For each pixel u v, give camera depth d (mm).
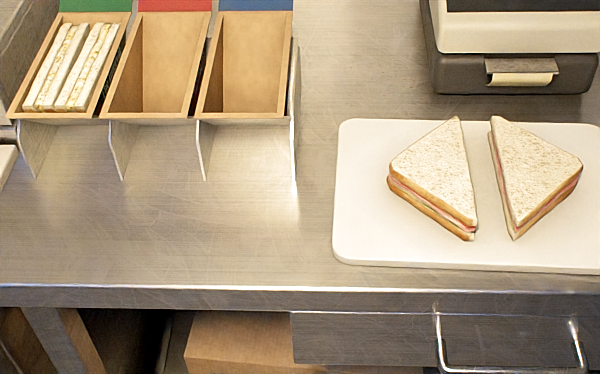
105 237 716
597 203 708
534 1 781
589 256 662
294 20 983
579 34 776
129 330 1306
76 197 757
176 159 794
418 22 968
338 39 947
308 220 722
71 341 812
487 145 773
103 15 820
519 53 797
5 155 835
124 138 777
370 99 855
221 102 803
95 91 719
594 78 868
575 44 786
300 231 712
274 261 687
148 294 678
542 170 700
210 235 713
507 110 832
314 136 812
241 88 813
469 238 676
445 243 679
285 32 781
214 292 671
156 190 760
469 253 670
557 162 707
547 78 786
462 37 785
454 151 723
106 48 775
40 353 914
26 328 872
